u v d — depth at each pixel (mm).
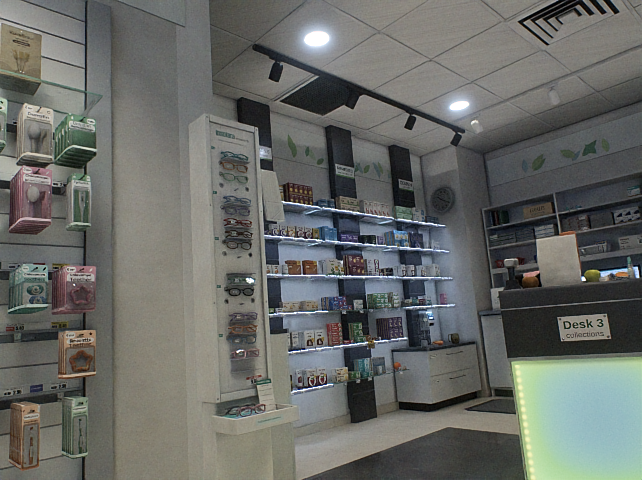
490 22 3407
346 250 4755
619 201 4802
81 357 1659
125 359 2037
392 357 5060
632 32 3675
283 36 3381
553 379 2219
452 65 3952
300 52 3594
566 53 3904
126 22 2316
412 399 4837
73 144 1745
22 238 1830
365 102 4494
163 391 2122
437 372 4795
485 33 3536
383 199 5434
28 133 1663
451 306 5533
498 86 4384
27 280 1590
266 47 3548
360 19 3258
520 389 2269
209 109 2555
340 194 4840
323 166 4852
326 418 4307
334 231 4555
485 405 4768
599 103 4928
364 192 5228
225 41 3386
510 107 4856
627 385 2101
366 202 4872
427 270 5573
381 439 3753
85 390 1855
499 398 5129
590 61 4063
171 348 2182
